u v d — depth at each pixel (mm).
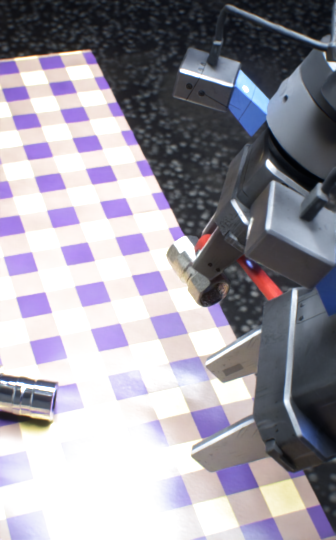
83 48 2795
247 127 704
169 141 2501
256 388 541
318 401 516
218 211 721
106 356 909
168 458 831
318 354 527
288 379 529
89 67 1263
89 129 1165
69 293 965
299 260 480
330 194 2391
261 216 486
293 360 539
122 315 948
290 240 473
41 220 1040
